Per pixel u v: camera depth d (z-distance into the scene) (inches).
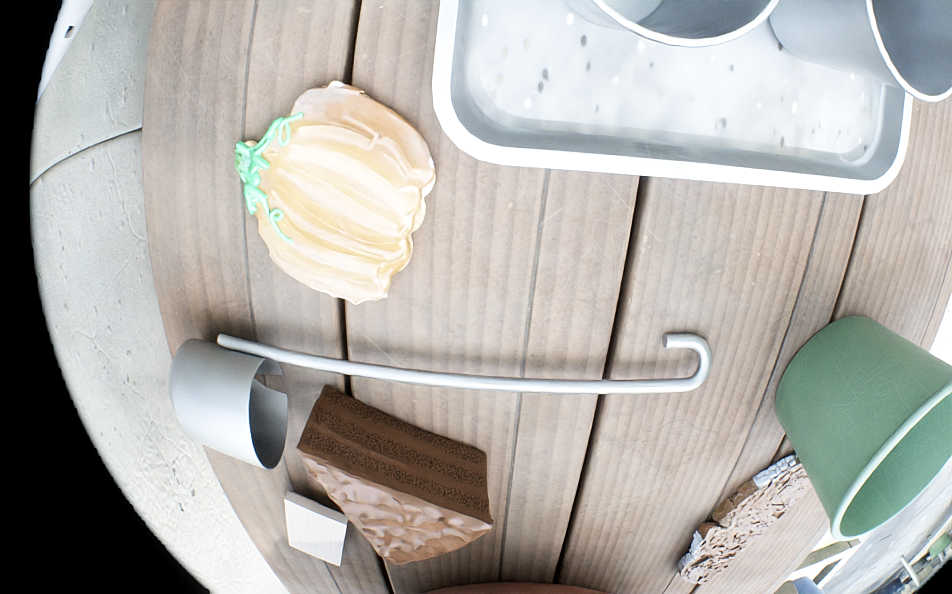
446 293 9.90
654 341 10.72
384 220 8.95
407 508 8.09
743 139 9.82
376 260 9.10
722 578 14.14
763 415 11.78
